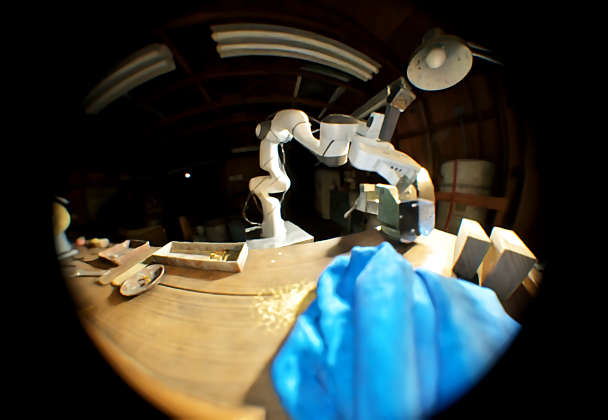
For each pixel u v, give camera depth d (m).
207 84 0.819
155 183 2.460
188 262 0.151
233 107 2.238
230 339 0.057
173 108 0.670
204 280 0.137
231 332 0.065
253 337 0.066
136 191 1.565
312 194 5.083
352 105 1.558
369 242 0.280
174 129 1.749
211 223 1.224
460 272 0.066
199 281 0.130
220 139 2.046
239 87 1.405
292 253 0.266
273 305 0.119
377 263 0.106
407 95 0.081
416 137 0.923
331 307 0.092
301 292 0.146
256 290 0.145
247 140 2.802
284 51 0.292
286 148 2.706
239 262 0.186
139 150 0.898
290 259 0.241
